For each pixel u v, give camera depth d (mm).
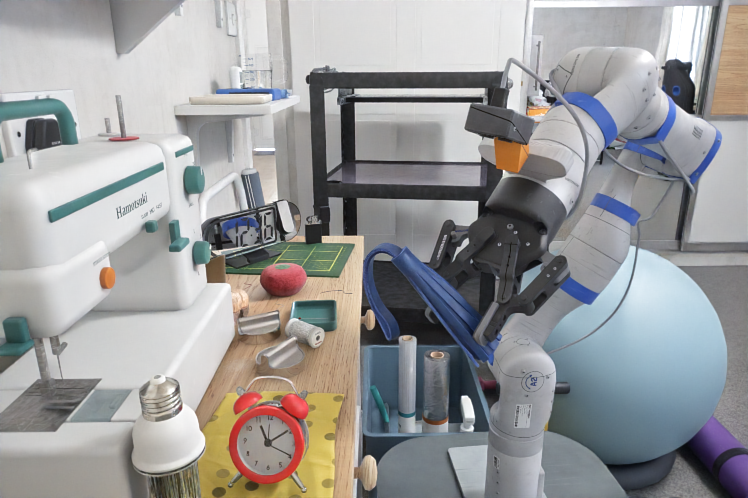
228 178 1431
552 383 897
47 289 343
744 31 2809
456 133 2740
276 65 2727
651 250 3202
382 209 2876
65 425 396
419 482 1089
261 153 7607
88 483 378
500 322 506
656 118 668
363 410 1441
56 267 351
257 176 1644
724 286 2861
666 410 1298
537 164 511
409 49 2634
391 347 1771
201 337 547
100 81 802
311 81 1916
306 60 2673
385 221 2895
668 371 1285
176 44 1116
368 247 2941
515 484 944
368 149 2787
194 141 1182
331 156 2807
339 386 582
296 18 2618
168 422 371
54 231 350
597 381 1308
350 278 885
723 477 1443
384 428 1732
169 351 499
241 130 1664
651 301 1329
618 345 1298
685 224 3115
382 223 2899
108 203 421
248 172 1631
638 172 806
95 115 786
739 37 2817
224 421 520
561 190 535
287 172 2875
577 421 1357
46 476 376
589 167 563
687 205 3089
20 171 374
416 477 1103
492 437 952
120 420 403
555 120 566
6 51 596
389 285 2376
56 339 404
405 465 1136
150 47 984
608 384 1301
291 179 2897
